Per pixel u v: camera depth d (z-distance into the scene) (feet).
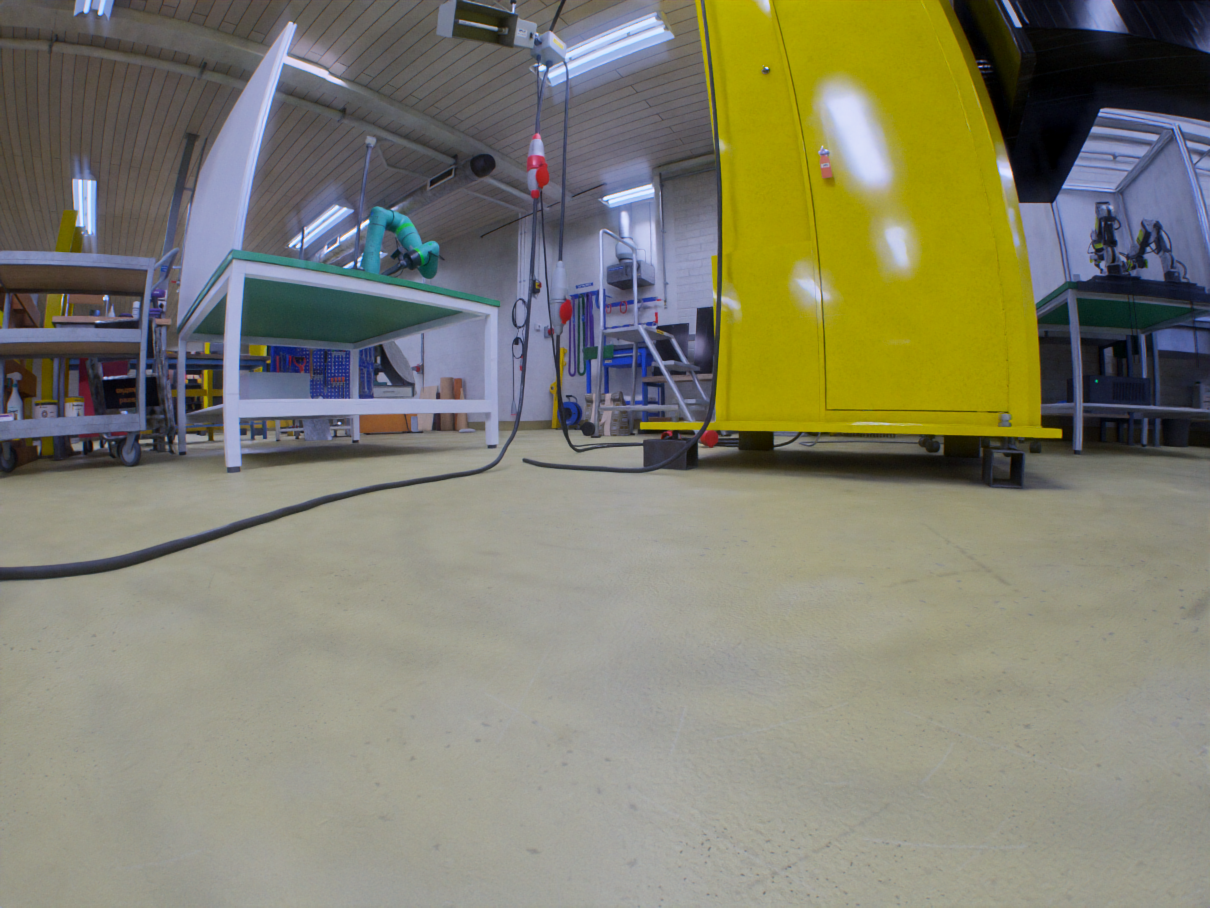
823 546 1.626
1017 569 1.126
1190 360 5.539
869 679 0.729
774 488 3.023
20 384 4.169
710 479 3.538
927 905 0.254
